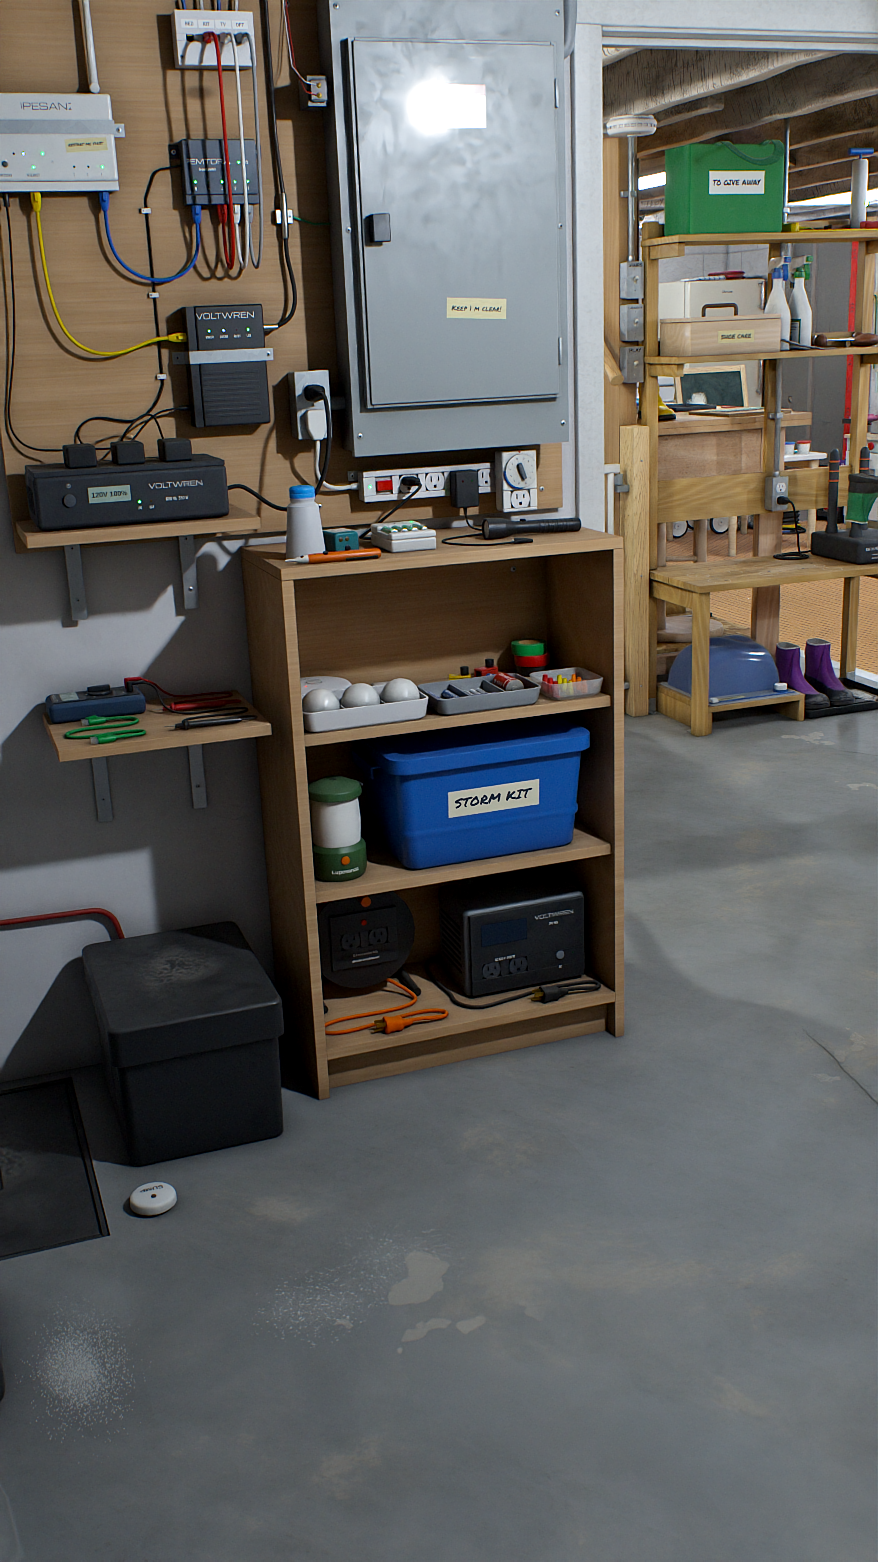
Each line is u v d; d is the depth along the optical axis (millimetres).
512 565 2551
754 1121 2285
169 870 2503
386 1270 1960
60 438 2234
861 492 4453
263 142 2217
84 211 2159
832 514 4624
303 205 2262
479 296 2280
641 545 4479
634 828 3623
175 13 2097
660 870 3340
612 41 2417
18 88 2085
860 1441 1629
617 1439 1647
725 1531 1516
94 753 2149
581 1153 2217
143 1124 2207
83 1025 2527
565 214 2313
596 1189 2123
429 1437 1662
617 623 2348
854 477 4462
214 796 2494
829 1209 2053
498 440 2377
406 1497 1578
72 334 2199
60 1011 2506
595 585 2391
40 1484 1617
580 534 2357
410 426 2321
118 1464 1641
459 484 2401
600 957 2584
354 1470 1618
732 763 4115
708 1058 2485
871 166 5732
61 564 2303
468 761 2333
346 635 2482
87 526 2113
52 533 2082
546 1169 2179
